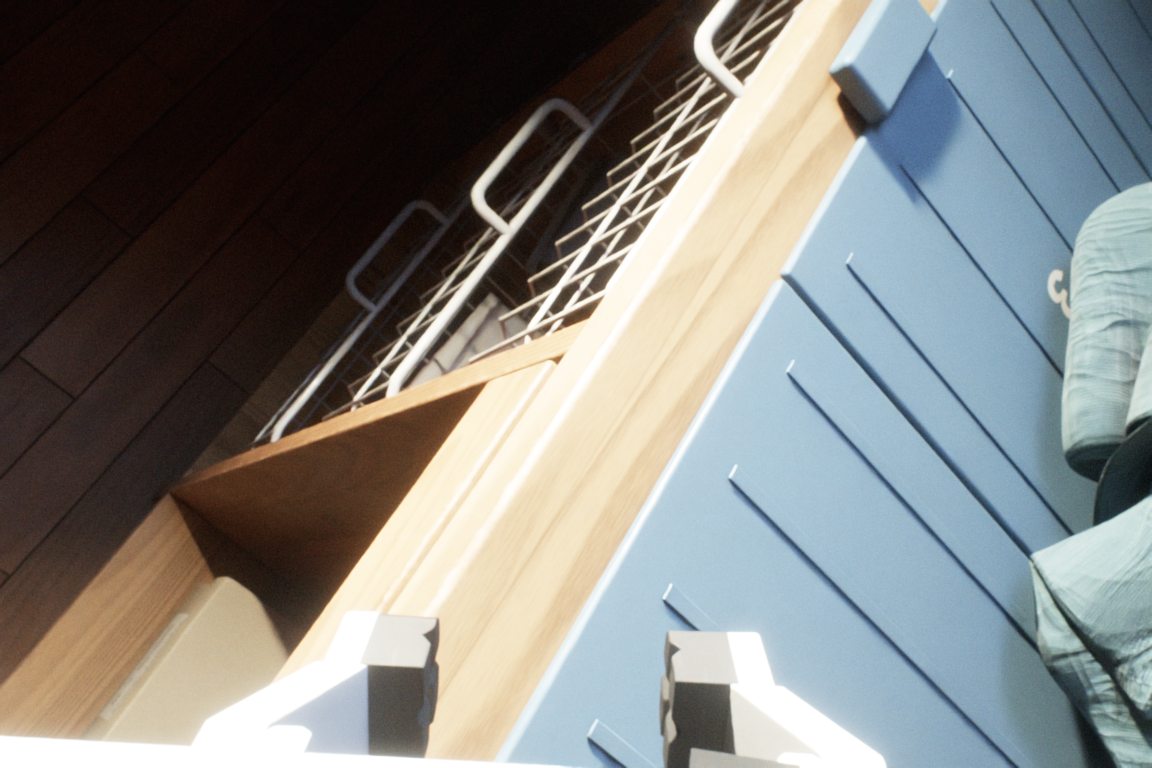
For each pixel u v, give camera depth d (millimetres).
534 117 761
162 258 1110
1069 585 384
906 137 417
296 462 719
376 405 601
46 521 1015
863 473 376
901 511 384
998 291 437
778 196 378
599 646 302
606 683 302
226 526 996
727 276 358
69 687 936
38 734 917
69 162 1071
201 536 1017
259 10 1210
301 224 1203
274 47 1214
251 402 1062
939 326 412
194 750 116
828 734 138
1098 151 497
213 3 1180
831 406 369
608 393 323
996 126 454
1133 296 429
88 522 1036
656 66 948
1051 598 389
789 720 141
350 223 1238
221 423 1122
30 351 1027
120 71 1112
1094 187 493
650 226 485
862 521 372
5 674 978
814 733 138
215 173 1155
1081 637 381
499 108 1380
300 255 1199
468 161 1203
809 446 362
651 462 328
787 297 366
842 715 353
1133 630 377
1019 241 452
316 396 1062
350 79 1264
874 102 397
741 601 335
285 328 1176
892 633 371
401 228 1185
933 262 415
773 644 340
